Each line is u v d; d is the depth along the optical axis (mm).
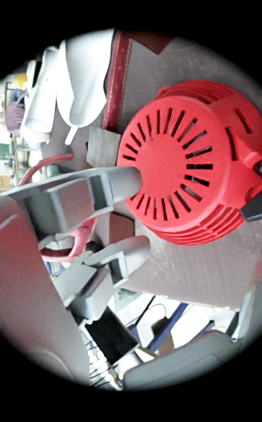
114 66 224
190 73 170
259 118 121
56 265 4223
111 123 266
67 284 86
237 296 172
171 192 163
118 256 108
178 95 141
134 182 105
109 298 96
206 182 159
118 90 246
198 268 206
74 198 70
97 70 290
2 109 4268
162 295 265
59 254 525
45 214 66
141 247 121
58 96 294
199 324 1186
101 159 266
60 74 256
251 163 119
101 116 312
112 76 230
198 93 134
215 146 125
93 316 84
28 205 68
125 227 294
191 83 155
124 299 1225
